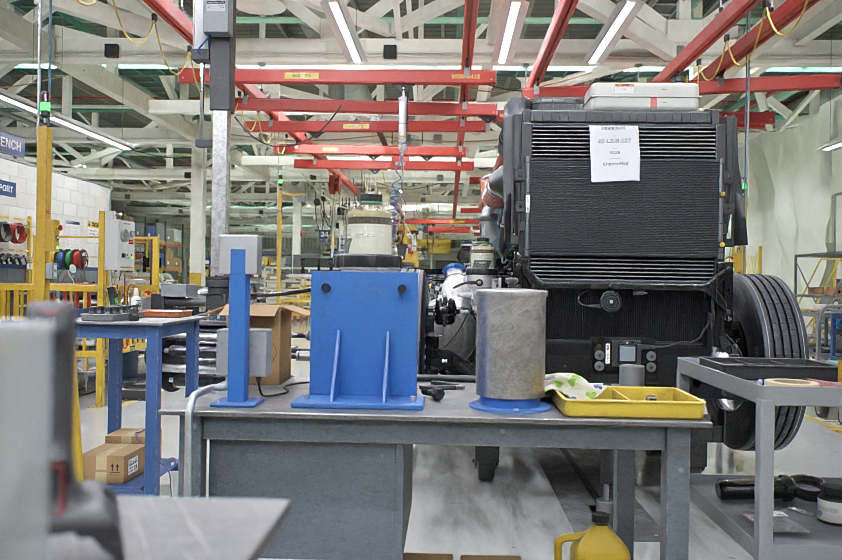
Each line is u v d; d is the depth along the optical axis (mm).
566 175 3359
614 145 3346
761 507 1607
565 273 3393
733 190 3353
